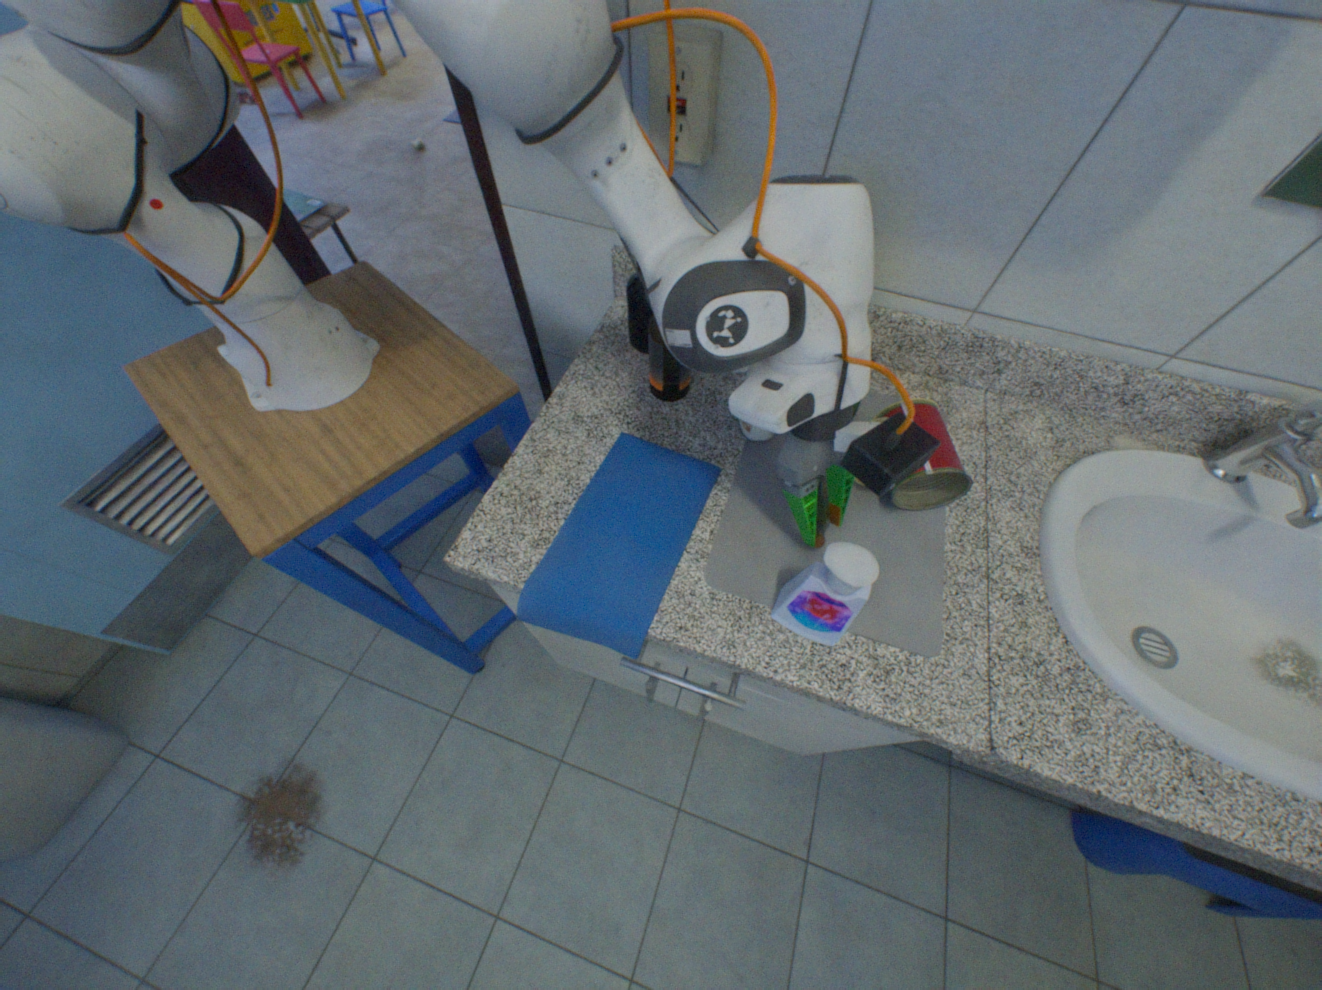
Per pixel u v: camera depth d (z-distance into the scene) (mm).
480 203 2473
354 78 3269
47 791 1003
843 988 957
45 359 882
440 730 1177
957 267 617
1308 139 432
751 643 514
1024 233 563
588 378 716
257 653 1260
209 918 981
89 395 953
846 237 336
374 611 783
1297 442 562
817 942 992
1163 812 444
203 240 486
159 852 1035
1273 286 526
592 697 1229
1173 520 650
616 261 756
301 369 633
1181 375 635
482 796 1108
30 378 871
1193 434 676
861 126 531
